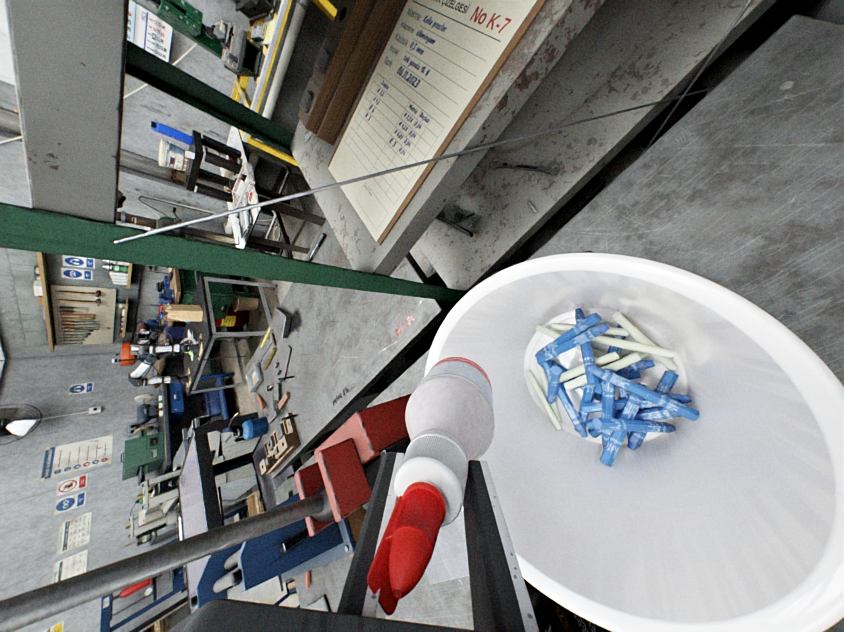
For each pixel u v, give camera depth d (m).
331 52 0.380
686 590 0.175
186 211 2.855
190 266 0.236
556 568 0.216
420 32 0.330
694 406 0.312
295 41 2.272
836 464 0.128
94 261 2.850
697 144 0.344
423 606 0.602
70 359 3.577
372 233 0.376
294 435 1.010
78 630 2.437
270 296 3.391
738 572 0.163
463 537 0.411
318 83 0.402
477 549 0.077
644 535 0.229
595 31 0.449
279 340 1.164
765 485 0.177
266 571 0.569
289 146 0.580
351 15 0.352
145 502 1.547
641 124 0.415
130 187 2.477
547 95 0.496
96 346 3.686
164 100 2.224
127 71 0.384
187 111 2.340
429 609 0.591
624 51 0.422
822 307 0.279
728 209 0.324
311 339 0.980
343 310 0.852
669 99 0.392
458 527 0.417
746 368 0.180
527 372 0.458
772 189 0.303
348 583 0.062
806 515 0.144
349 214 0.421
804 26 0.293
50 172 0.154
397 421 0.391
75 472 3.000
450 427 0.108
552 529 0.252
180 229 2.387
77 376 3.512
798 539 0.144
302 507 0.304
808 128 0.289
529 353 0.469
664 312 0.240
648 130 0.596
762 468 0.183
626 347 0.353
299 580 0.972
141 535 2.436
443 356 0.292
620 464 0.338
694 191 0.344
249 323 3.864
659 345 0.349
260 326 3.577
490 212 0.562
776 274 0.299
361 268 0.396
